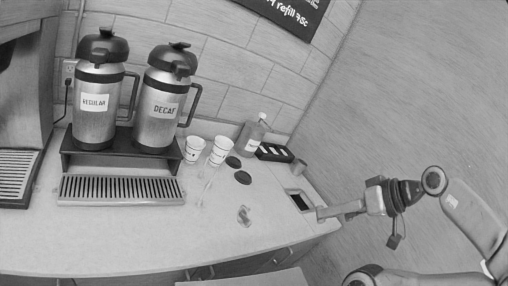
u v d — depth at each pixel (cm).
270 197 97.9
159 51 52.0
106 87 51.2
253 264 91.8
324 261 111.3
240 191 93.3
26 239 42.5
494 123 22.9
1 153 53.9
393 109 75.5
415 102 63.5
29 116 54.1
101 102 53.3
